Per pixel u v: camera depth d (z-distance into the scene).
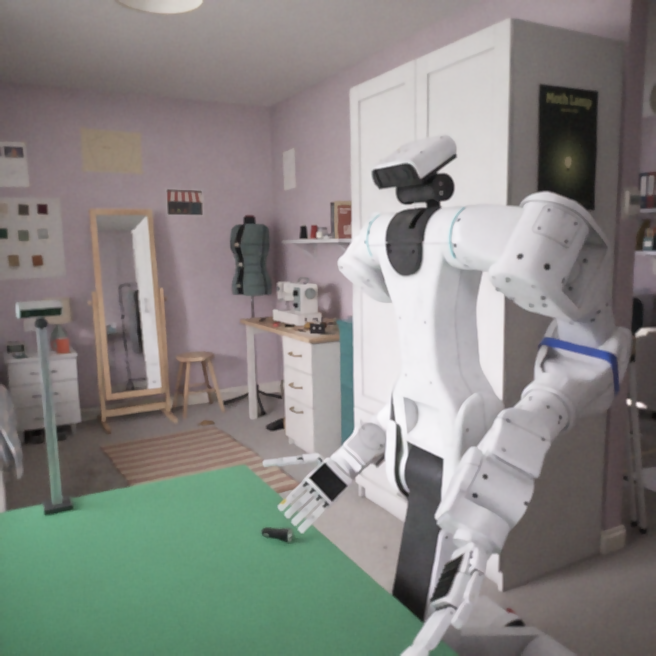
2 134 4.093
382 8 2.910
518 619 1.443
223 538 1.228
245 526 1.278
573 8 2.408
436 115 2.310
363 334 2.911
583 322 0.965
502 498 0.808
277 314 4.219
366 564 2.455
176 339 4.834
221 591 1.042
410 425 1.160
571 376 0.992
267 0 2.785
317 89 4.261
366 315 2.873
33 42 3.292
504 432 0.850
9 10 2.840
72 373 4.105
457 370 1.053
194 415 4.632
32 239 4.244
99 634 0.933
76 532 1.267
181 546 1.199
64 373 4.080
